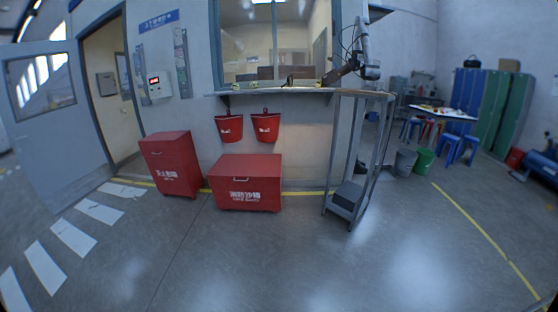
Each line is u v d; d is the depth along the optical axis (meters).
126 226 0.978
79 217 0.909
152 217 1.126
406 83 3.346
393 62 3.400
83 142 1.227
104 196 1.281
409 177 1.521
